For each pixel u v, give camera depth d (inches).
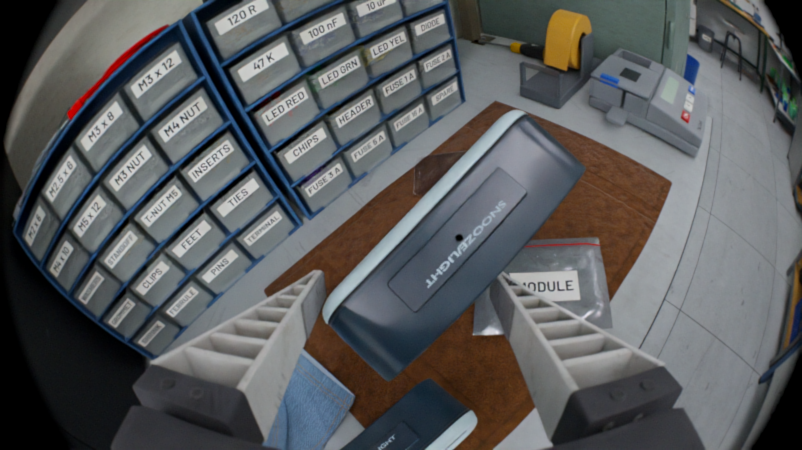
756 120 53.02
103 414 6.02
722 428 19.76
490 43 25.19
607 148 15.19
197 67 10.37
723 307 32.64
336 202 17.15
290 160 14.25
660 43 16.27
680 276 39.28
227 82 10.50
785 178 37.87
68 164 6.60
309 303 4.97
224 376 3.09
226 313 14.09
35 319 4.46
